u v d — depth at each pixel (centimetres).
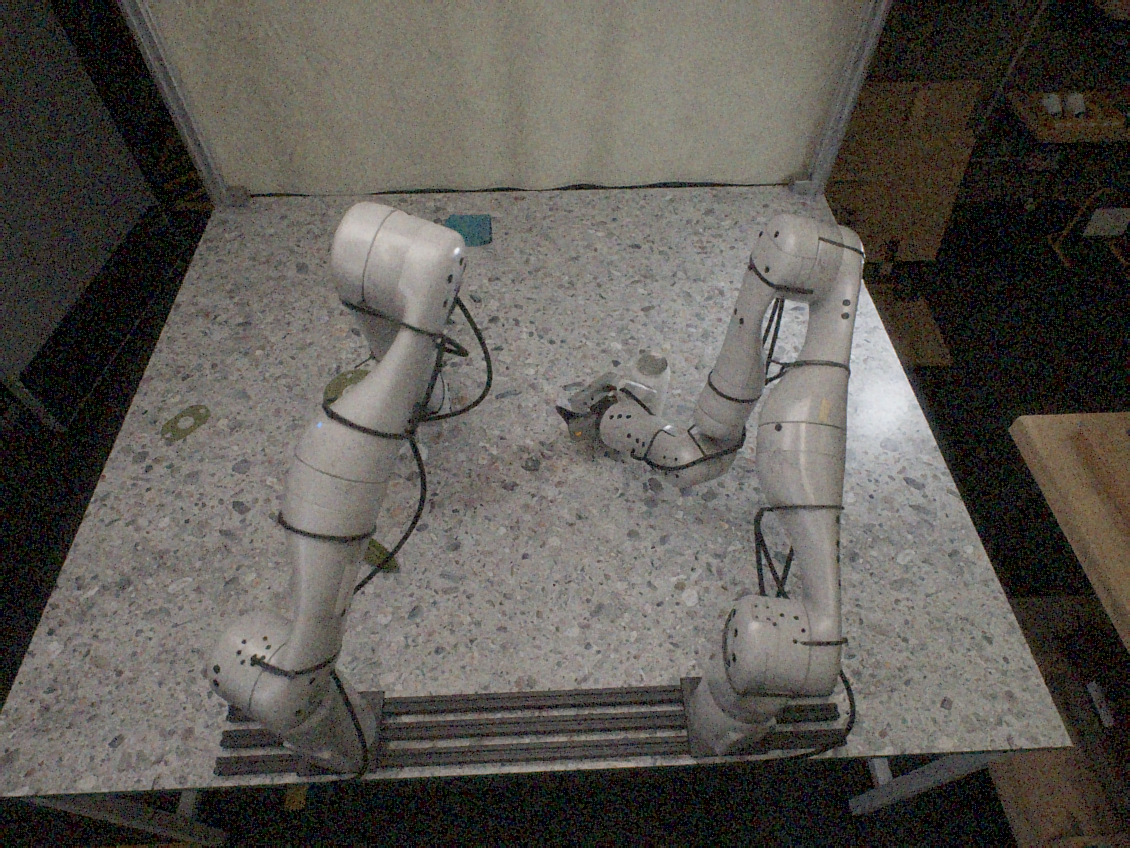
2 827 154.3
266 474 119.3
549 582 107.6
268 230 159.3
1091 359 240.6
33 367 204.6
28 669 99.2
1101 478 103.6
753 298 77.6
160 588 106.7
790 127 159.2
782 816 156.3
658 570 108.9
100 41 271.9
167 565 109.0
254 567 108.9
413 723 93.1
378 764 90.1
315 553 62.2
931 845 153.0
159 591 106.4
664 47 144.1
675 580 107.9
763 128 159.0
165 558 109.7
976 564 109.7
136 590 106.5
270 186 166.4
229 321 141.5
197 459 121.1
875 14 135.4
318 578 62.8
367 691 95.0
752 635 66.6
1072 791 140.0
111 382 232.4
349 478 61.3
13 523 200.2
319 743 78.7
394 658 100.4
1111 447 104.2
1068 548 196.9
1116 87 237.2
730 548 111.2
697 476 92.5
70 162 211.4
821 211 164.4
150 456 121.4
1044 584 190.2
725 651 73.1
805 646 66.0
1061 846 130.9
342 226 58.1
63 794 90.2
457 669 99.5
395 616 104.2
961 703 96.9
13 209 193.2
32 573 190.9
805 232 72.6
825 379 71.2
